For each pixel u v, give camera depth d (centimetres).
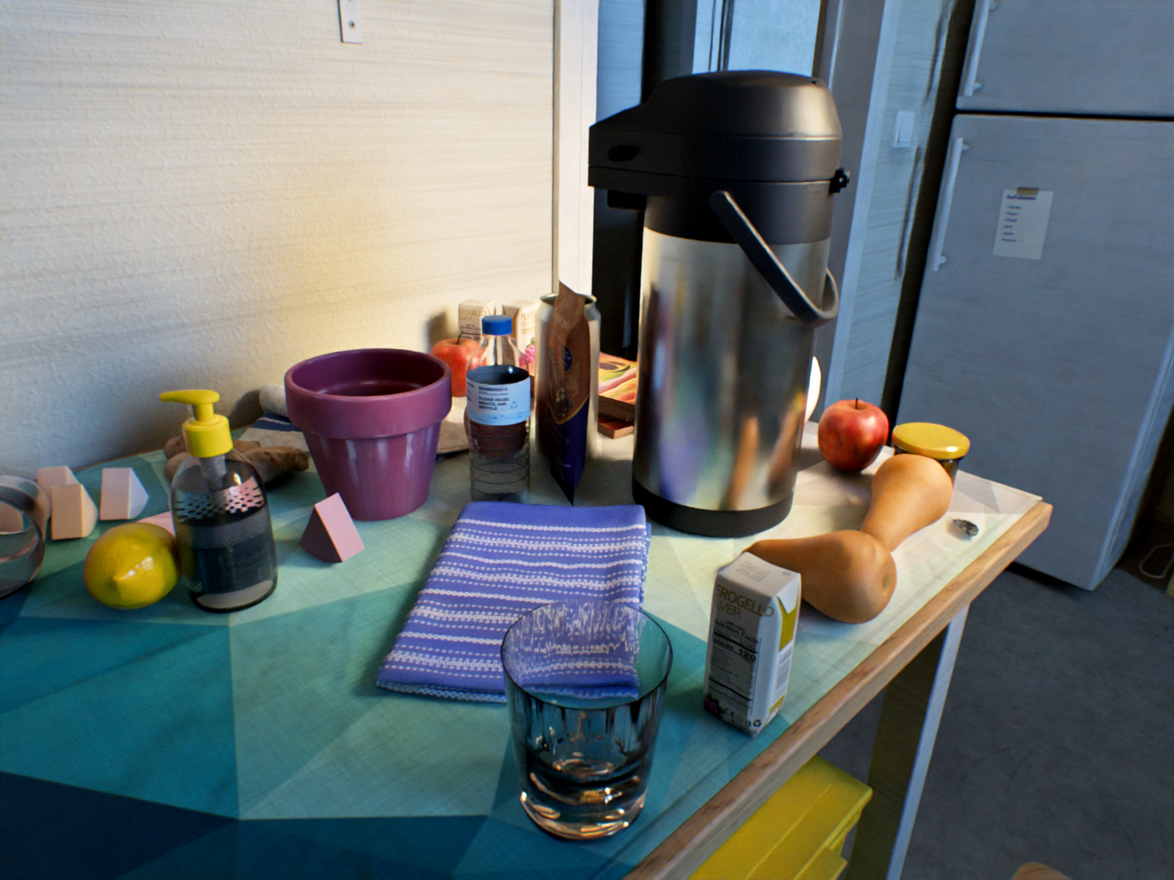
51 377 77.4
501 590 59.6
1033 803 137.3
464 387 97.6
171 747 46.3
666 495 69.8
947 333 198.3
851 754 146.5
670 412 66.8
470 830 41.7
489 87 102.2
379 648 54.9
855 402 81.1
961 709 158.1
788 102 56.9
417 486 71.3
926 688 83.2
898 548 69.1
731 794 44.5
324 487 71.1
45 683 50.9
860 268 186.9
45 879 38.5
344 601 59.8
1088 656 174.4
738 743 47.8
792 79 57.4
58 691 50.3
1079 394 180.5
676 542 69.0
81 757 45.4
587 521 68.5
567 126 111.2
